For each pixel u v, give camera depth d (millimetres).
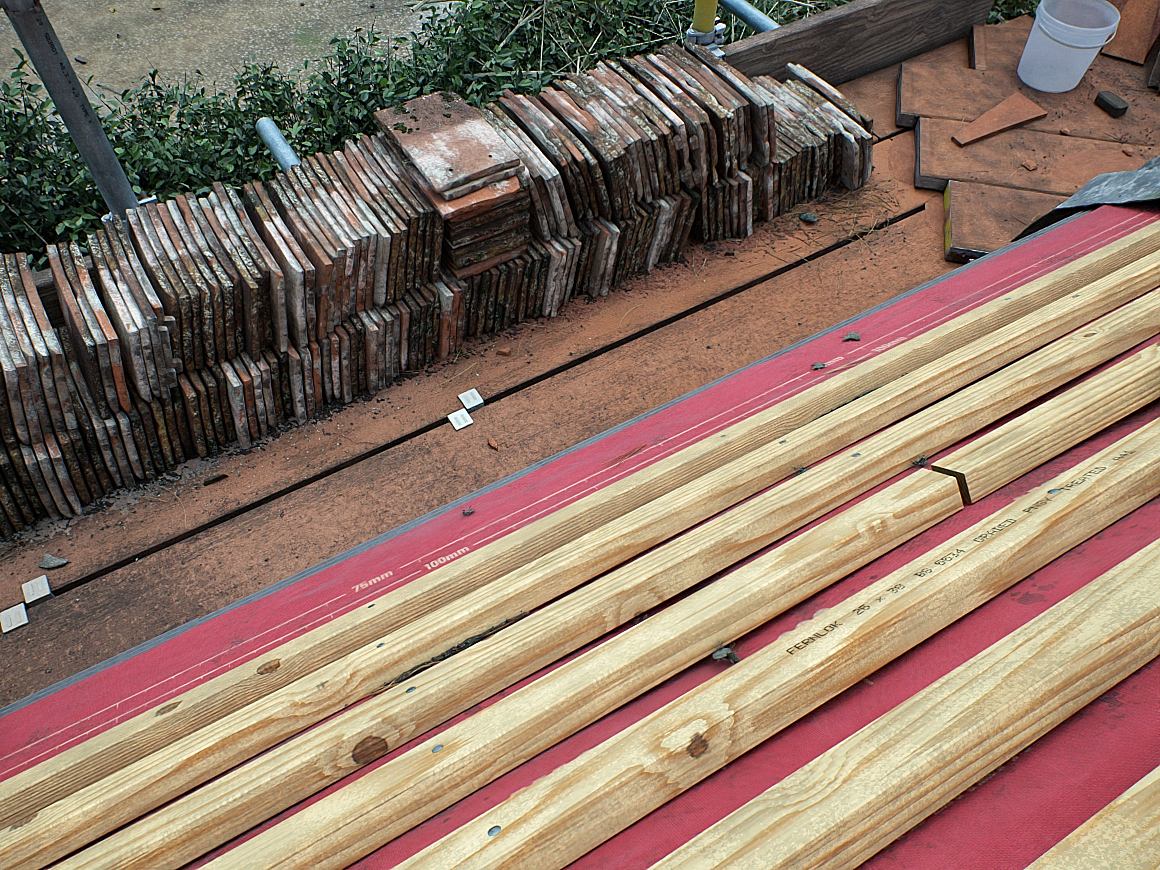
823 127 1889
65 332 1497
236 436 1553
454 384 1639
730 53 1989
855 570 611
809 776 391
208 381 1436
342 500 1483
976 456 651
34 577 1390
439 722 603
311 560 1414
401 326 1562
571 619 633
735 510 715
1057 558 535
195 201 1477
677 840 421
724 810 431
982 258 1314
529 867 420
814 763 398
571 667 561
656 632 565
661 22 4620
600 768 449
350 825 487
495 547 838
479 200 1458
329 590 905
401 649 692
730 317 1753
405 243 1462
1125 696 414
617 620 647
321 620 855
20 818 693
